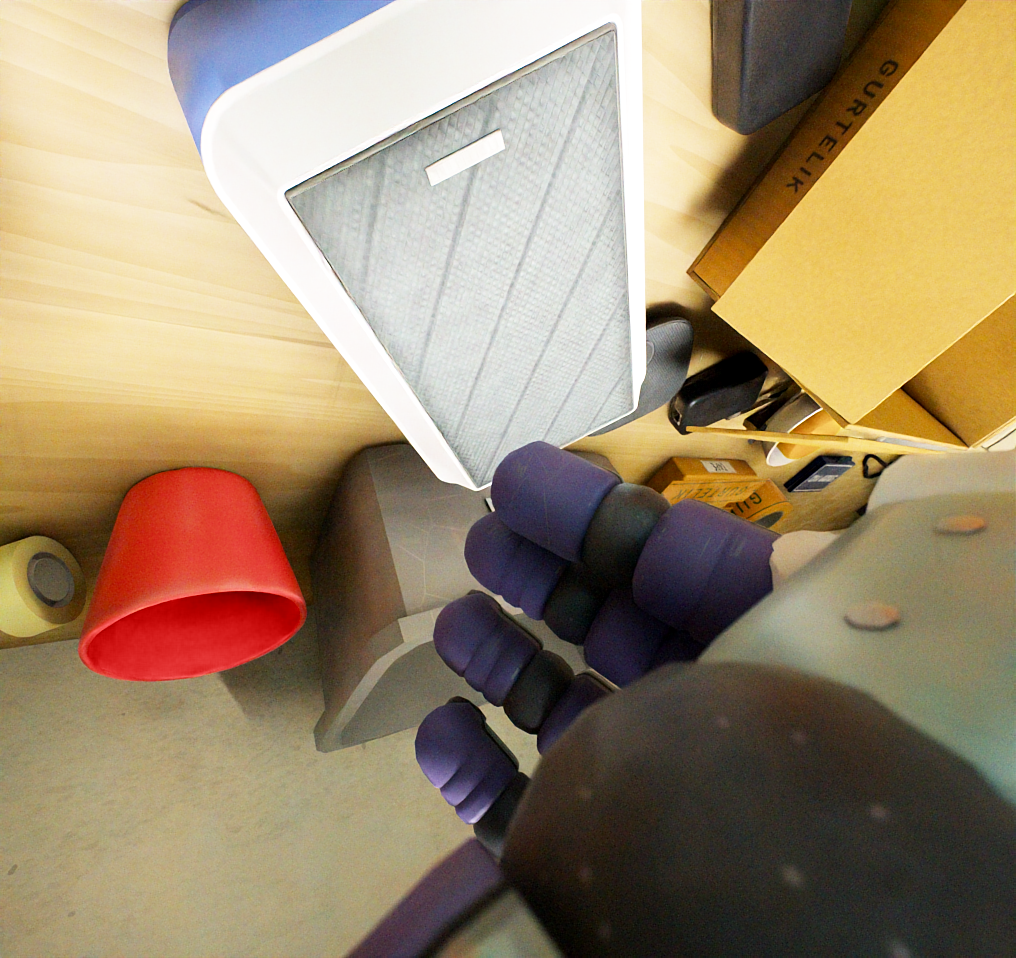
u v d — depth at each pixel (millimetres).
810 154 279
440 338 190
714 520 59
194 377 263
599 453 490
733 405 461
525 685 81
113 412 261
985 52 195
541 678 81
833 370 256
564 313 204
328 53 129
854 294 241
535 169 154
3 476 265
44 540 302
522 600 80
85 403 251
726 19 215
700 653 68
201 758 399
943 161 211
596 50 135
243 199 142
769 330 266
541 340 211
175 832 365
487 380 217
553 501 66
